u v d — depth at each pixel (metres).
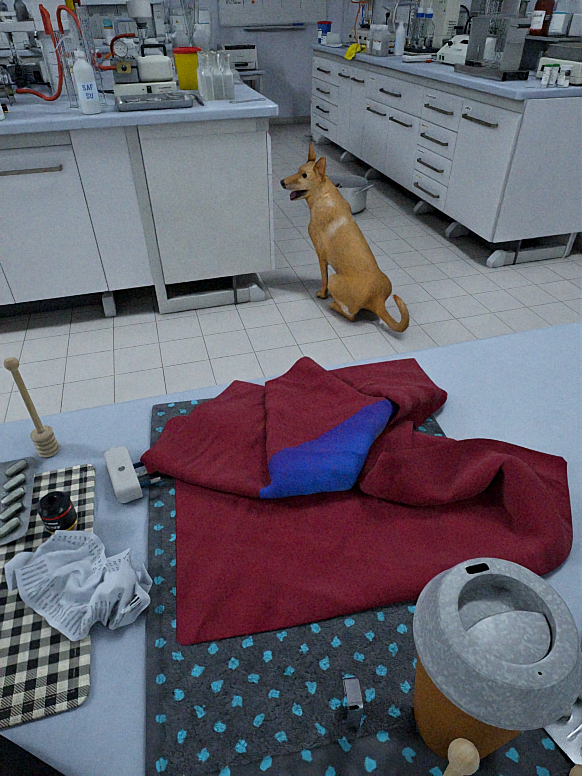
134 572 0.376
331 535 0.408
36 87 2.541
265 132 2.115
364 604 0.358
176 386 2.032
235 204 2.260
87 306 2.564
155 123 1.963
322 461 0.435
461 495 0.422
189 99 1.992
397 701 0.313
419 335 2.316
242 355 2.201
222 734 0.300
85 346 2.271
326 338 2.303
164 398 0.558
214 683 0.323
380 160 3.831
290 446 0.449
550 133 2.456
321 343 2.271
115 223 2.177
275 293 2.654
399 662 0.332
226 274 2.451
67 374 2.104
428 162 3.200
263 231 2.372
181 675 0.327
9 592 0.375
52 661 0.335
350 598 0.359
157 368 2.131
